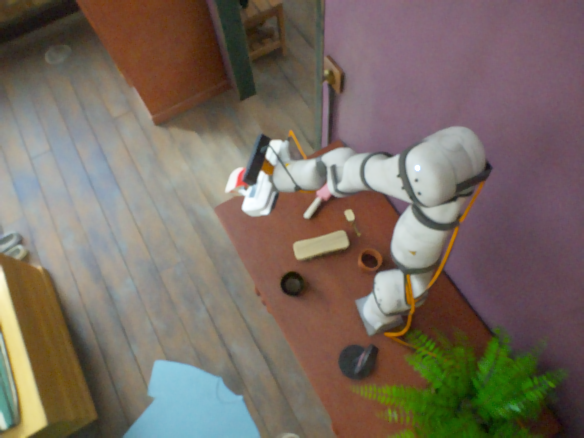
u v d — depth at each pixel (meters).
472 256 1.042
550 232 0.745
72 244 2.409
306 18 3.025
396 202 1.298
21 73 2.985
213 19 2.264
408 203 1.222
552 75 0.580
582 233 0.678
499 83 0.675
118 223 2.445
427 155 0.522
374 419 1.078
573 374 0.904
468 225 0.984
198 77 2.583
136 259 2.347
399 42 0.862
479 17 0.643
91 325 2.213
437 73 0.803
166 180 2.544
